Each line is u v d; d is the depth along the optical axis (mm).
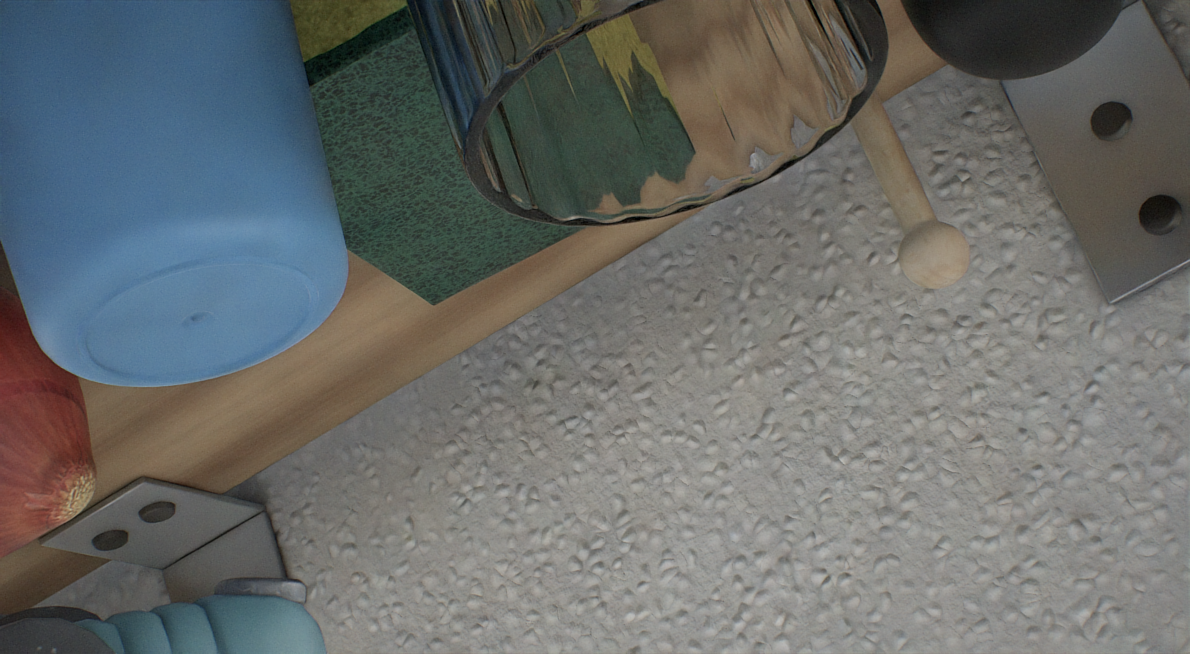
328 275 380
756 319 613
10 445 478
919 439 580
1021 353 571
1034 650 551
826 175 612
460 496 650
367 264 581
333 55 449
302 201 372
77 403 497
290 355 611
